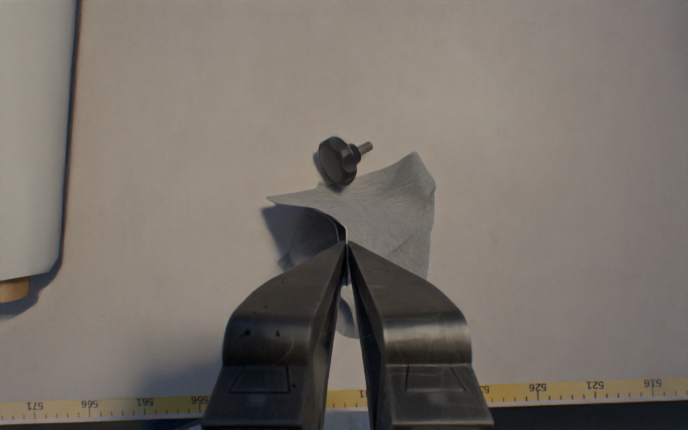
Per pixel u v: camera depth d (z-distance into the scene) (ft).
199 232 0.908
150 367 0.919
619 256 0.894
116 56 0.901
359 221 0.577
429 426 0.193
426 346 0.224
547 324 0.901
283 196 0.818
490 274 0.900
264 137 0.900
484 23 0.885
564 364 0.903
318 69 0.894
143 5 0.897
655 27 0.879
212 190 0.905
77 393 0.923
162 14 0.897
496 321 0.903
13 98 0.711
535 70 0.886
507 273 0.899
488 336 0.904
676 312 0.895
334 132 0.897
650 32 0.880
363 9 0.889
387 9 0.888
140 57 0.900
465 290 0.902
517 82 0.887
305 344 0.223
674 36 0.879
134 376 0.920
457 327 0.228
